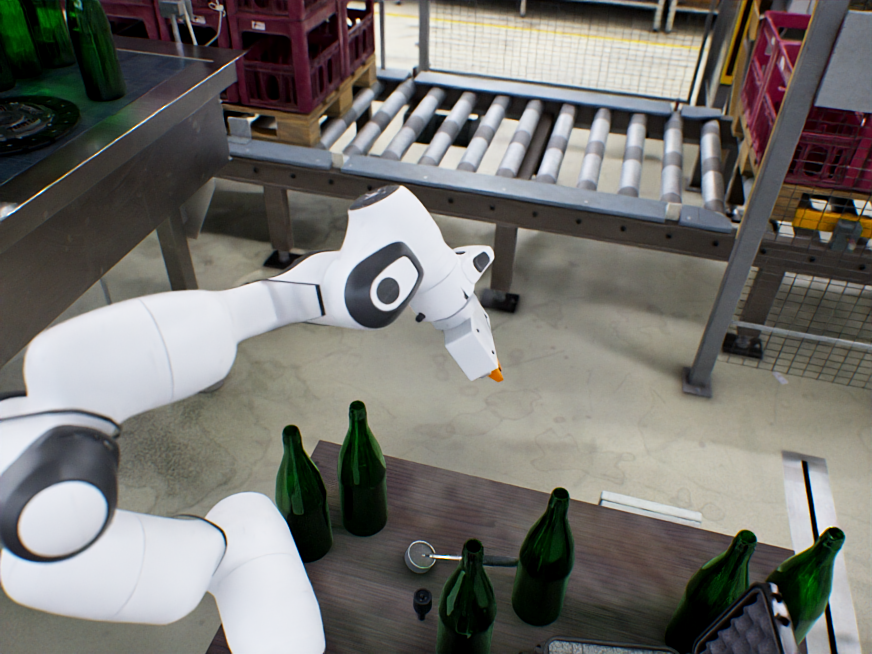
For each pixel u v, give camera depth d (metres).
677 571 1.274
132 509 2.099
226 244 3.206
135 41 1.901
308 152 2.797
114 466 0.629
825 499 2.195
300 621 0.796
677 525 1.350
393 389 2.519
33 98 1.552
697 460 2.303
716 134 3.088
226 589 0.828
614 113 3.334
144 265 3.063
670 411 2.471
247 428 2.358
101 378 0.630
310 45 3.098
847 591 1.953
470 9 6.141
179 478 2.191
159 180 1.667
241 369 2.577
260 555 0.846
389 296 0.820
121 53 1.827
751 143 2.697
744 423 2.436
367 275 0.805
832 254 2.390
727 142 3.276
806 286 3.073
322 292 0.841
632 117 3.227
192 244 3.199
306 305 0.881
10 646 1.771
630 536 1.329
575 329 2.804
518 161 2.866
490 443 2.337
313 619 0.812
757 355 2.693
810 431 2.414
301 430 2.358
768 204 2.075
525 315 2.865
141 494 2.141
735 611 0.942
